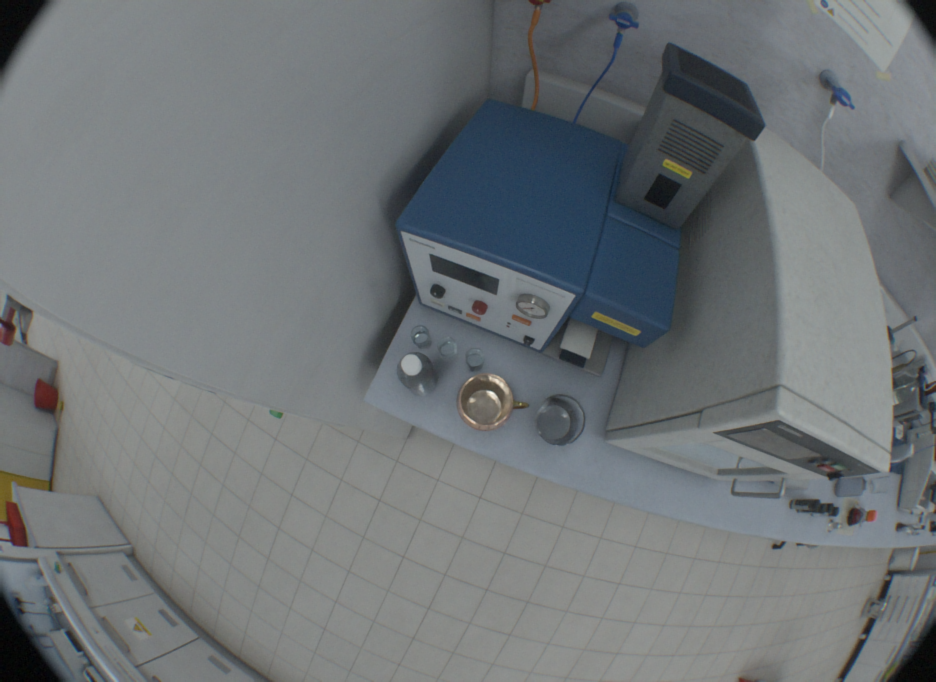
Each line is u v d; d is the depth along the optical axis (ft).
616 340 2.224
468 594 3.960
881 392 0.637
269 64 0.636
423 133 1.735
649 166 1.208
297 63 0.726
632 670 3.307
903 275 1.291
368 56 0.991
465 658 3.537
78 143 0.238
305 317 1.418
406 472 4.581
